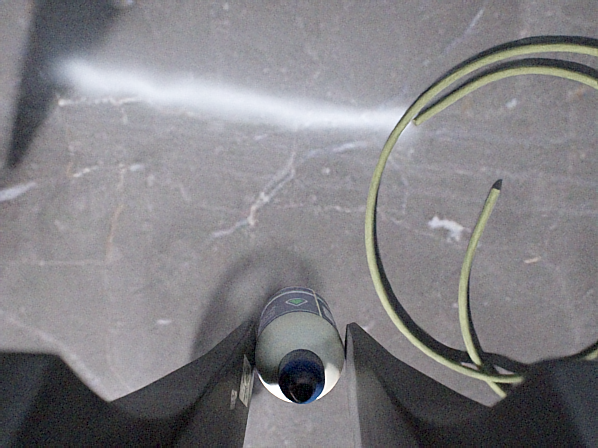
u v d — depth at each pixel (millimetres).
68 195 303
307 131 313
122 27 297
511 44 320
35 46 294
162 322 315
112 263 309
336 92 312
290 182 315
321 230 319
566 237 335
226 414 104
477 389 339
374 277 320
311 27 307
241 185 312
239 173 311
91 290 309
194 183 309
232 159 310
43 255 305
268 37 305
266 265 318
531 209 331
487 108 322
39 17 292
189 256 313
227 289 317
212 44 303
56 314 308
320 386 126
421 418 71
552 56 323
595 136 331
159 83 302
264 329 146
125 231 308
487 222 329
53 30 294
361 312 327
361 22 310
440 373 336
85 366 313
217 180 310
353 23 310
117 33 297
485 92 321
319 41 309
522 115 325
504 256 333
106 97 300
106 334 312
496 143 325
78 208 304
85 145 301
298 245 319
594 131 331
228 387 105
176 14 299
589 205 335
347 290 324
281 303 162
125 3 296
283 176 314
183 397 83
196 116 306
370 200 316
